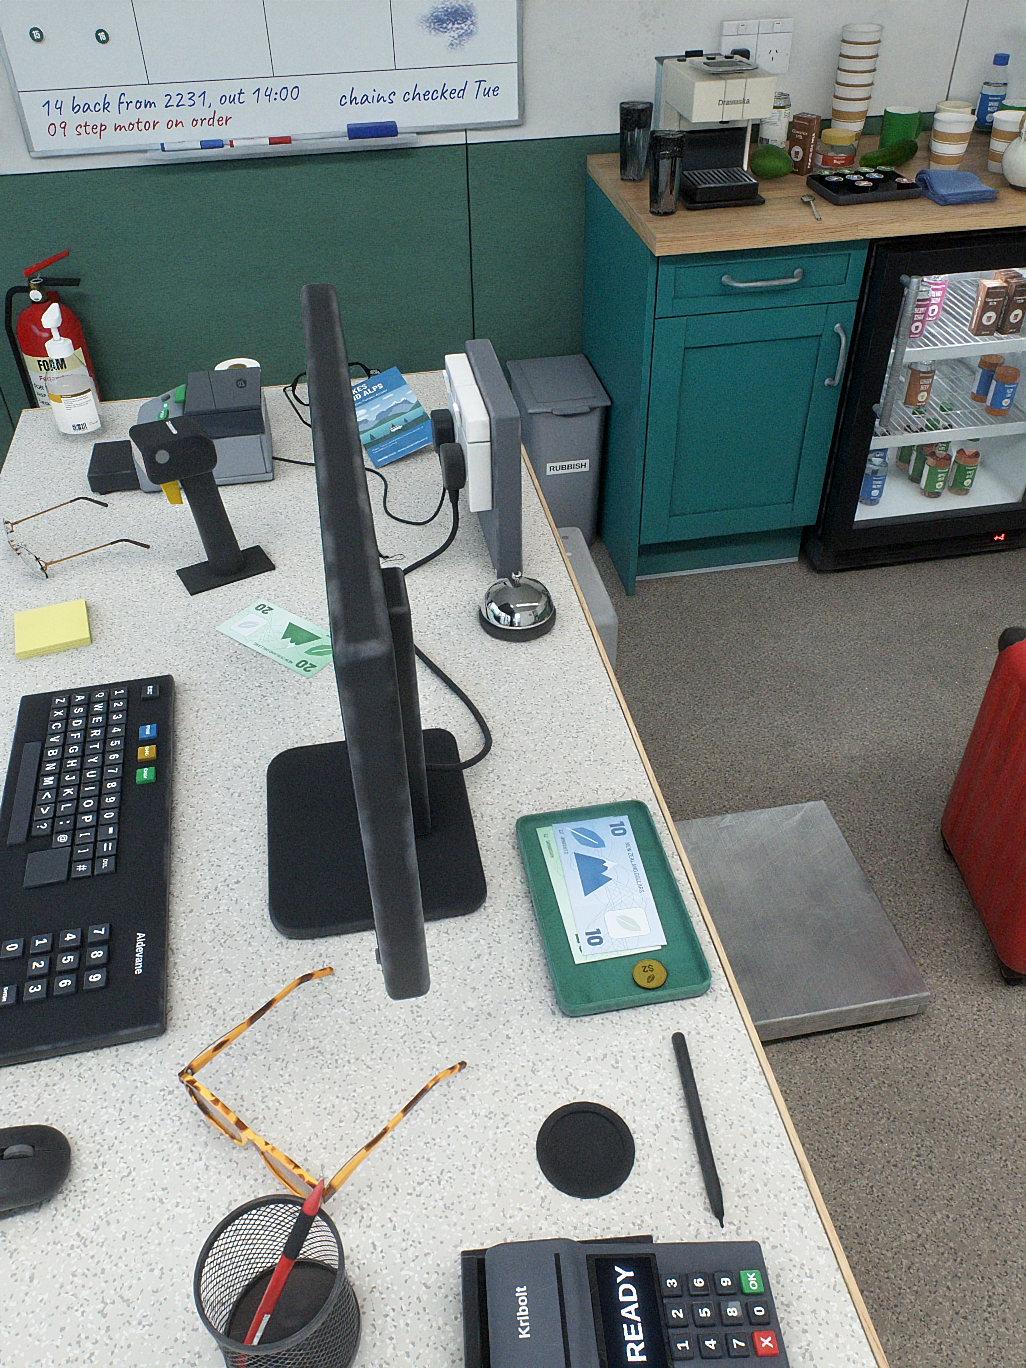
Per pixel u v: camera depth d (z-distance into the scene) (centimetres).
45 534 136.2
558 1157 74.7
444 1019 83.1
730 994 84.3
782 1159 74.4
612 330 261.1
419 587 126.2
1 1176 71.0
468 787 101.6
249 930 89.7
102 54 232.1
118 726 106.0
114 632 120.7
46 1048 80.2
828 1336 66.1
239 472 143.3
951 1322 150.2
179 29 231.8
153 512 139.8
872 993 180.7
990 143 245.4
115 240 257.2
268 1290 63.2
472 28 241.4
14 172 244.5
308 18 234.7
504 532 122.0
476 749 105.5
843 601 276.9
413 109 249.5
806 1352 65.4
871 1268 155.7
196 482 119.4
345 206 261.5
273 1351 57.5
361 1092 78.6
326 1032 82.4
